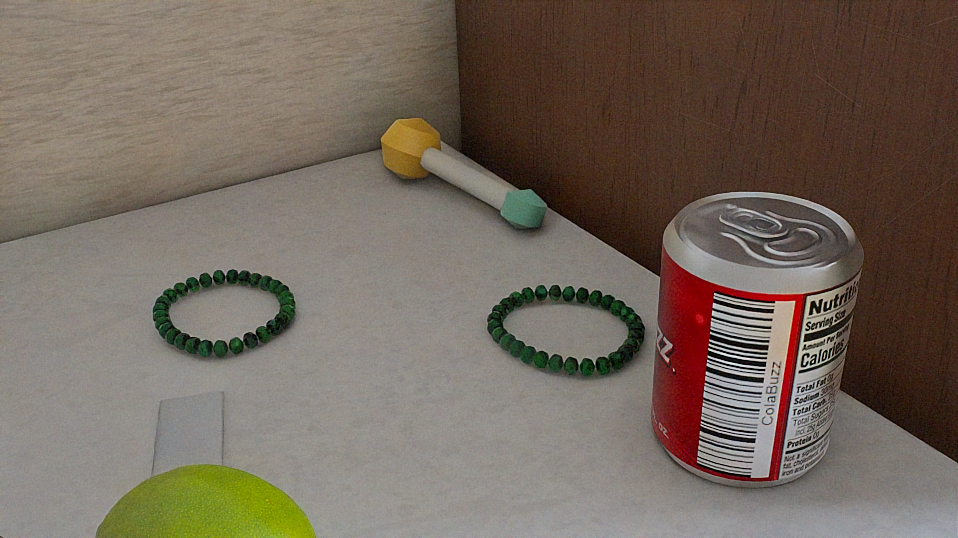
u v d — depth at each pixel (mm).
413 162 572
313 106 606
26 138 523
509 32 578
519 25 566
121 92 540
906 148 362
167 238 532
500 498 345
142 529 262
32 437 383
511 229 529
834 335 316
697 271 312
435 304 462
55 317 462
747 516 333
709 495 343
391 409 392
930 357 380
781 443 332
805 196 412
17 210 536
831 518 331
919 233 367
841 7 368
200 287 483
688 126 464
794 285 301
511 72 589
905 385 395
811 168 405
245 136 590
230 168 594
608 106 514
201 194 581
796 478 349
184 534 260
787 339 310
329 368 418
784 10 393
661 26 460
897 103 359
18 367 426
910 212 368
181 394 405
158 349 435
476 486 350
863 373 412
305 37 585
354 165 614
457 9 624
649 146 494
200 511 265
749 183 439
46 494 353
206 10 546
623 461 360
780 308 304
